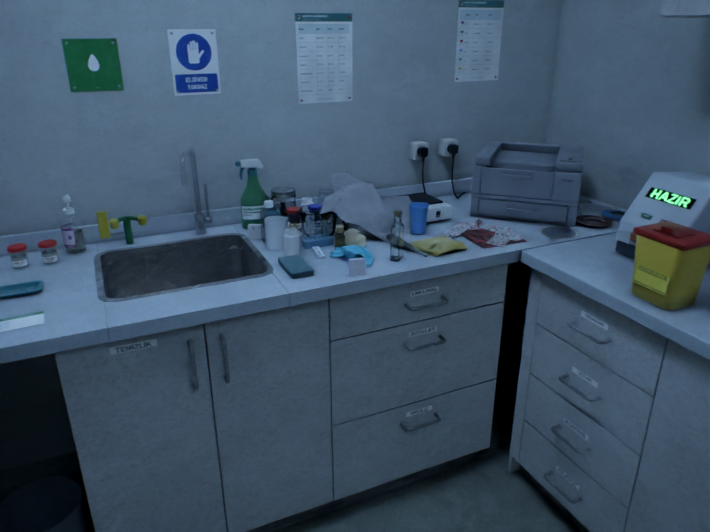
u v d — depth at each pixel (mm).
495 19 2276
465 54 2273
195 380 1507
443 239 1891
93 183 1867
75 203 1865
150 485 1606
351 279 1631
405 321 1789
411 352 1842
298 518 1963
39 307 1472
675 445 1464
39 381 2011
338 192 1957
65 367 1394
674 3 1628
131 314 1436
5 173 1754
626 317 1540
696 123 1941
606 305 1557
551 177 2012
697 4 1569
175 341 1491
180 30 1820
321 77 2062
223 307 1482
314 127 2116
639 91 2120
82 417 1455
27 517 1796
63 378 1401
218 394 1598
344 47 2060
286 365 1659
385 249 1849
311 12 1972
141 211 1960
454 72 2281
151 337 1460
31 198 1807
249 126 2015
